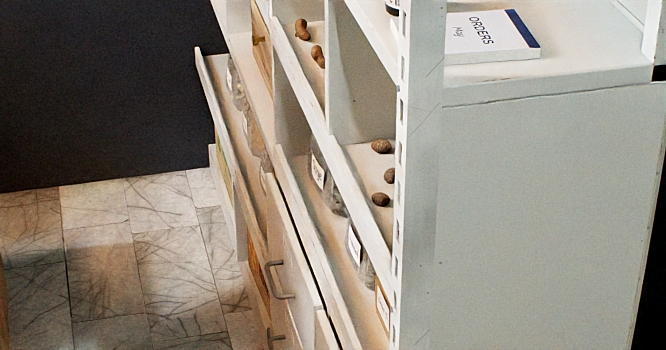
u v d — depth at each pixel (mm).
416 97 1224
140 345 2830
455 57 1262
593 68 1261
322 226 1980
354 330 1712
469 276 1367
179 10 3211
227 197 3212
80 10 3145
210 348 2821
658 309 2153
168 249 3153
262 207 2671
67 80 3243
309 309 1893
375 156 1667
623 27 1346
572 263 1393
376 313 1791
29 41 3158
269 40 2275
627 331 1475
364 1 1402
